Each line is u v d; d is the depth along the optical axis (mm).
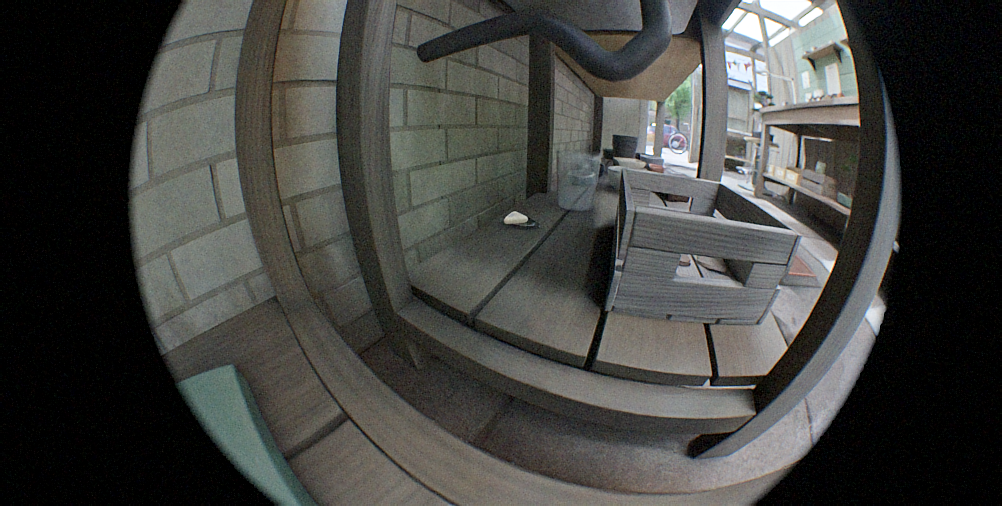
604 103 1895
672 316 216
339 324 283
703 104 481
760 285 159
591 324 233
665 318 224
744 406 87
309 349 112
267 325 112
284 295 137
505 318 246
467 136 541
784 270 139
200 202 89
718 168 486
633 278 228
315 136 238
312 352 111
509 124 708
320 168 251
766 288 155
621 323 228
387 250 252
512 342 229
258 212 116
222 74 86
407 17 316
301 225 232
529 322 240
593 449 181
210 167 102
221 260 116
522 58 716
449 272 329
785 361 75
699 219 186
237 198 141
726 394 113
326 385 90
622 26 464
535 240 438
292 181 214
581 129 1668
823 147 728
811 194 666
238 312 127
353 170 222
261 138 111
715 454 91
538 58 646
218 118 100
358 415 79
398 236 266
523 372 195
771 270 150
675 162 3636
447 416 236
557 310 259
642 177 449
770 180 1365
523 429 224
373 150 218
